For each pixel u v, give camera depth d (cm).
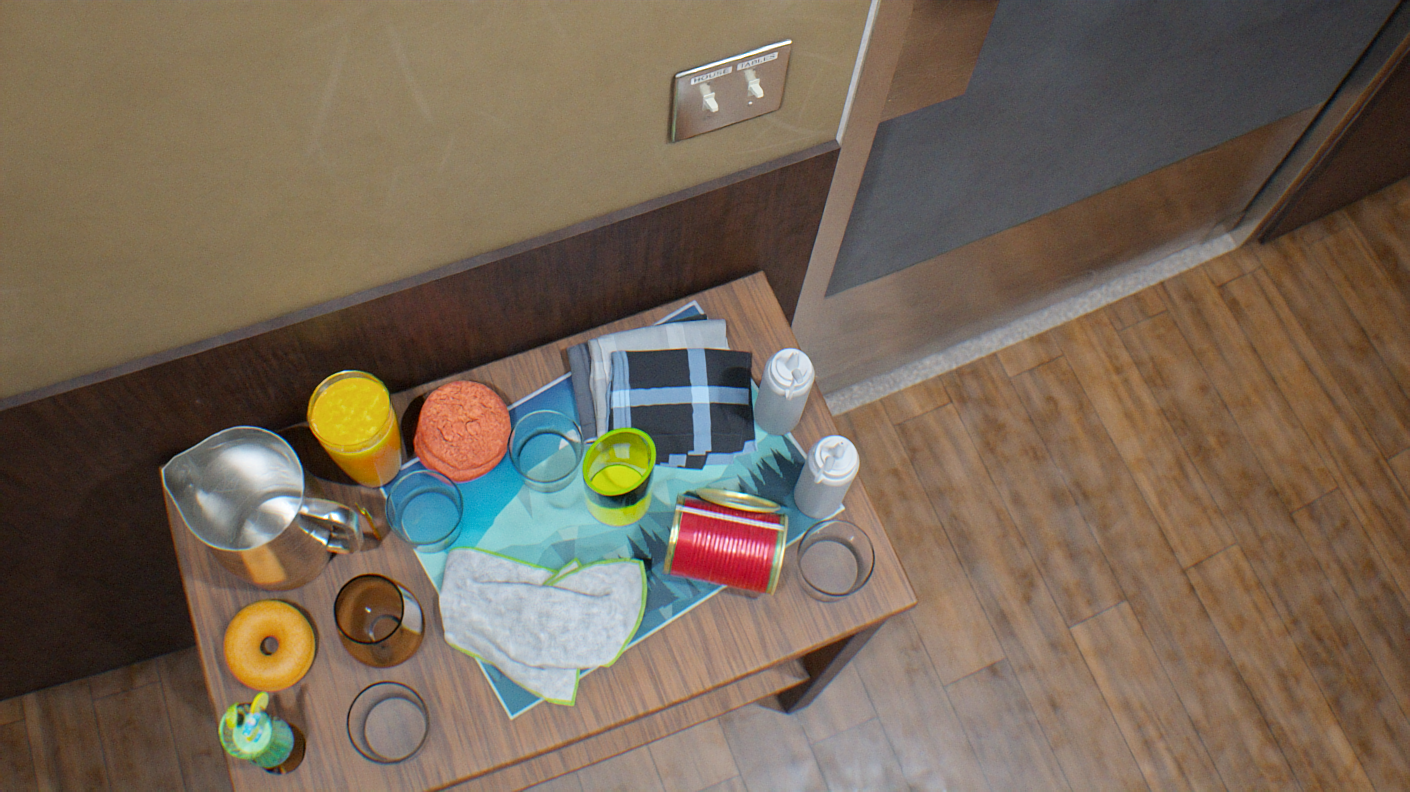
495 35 105.8
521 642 129.9
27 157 95.6
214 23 92.3
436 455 138.0
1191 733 196.0
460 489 140.6
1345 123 215.8
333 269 125.0
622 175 131.3
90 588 166.1
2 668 181.1
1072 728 197.1
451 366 149.2
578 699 127.6
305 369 136.7
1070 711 198.8
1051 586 211.7
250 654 125.5
